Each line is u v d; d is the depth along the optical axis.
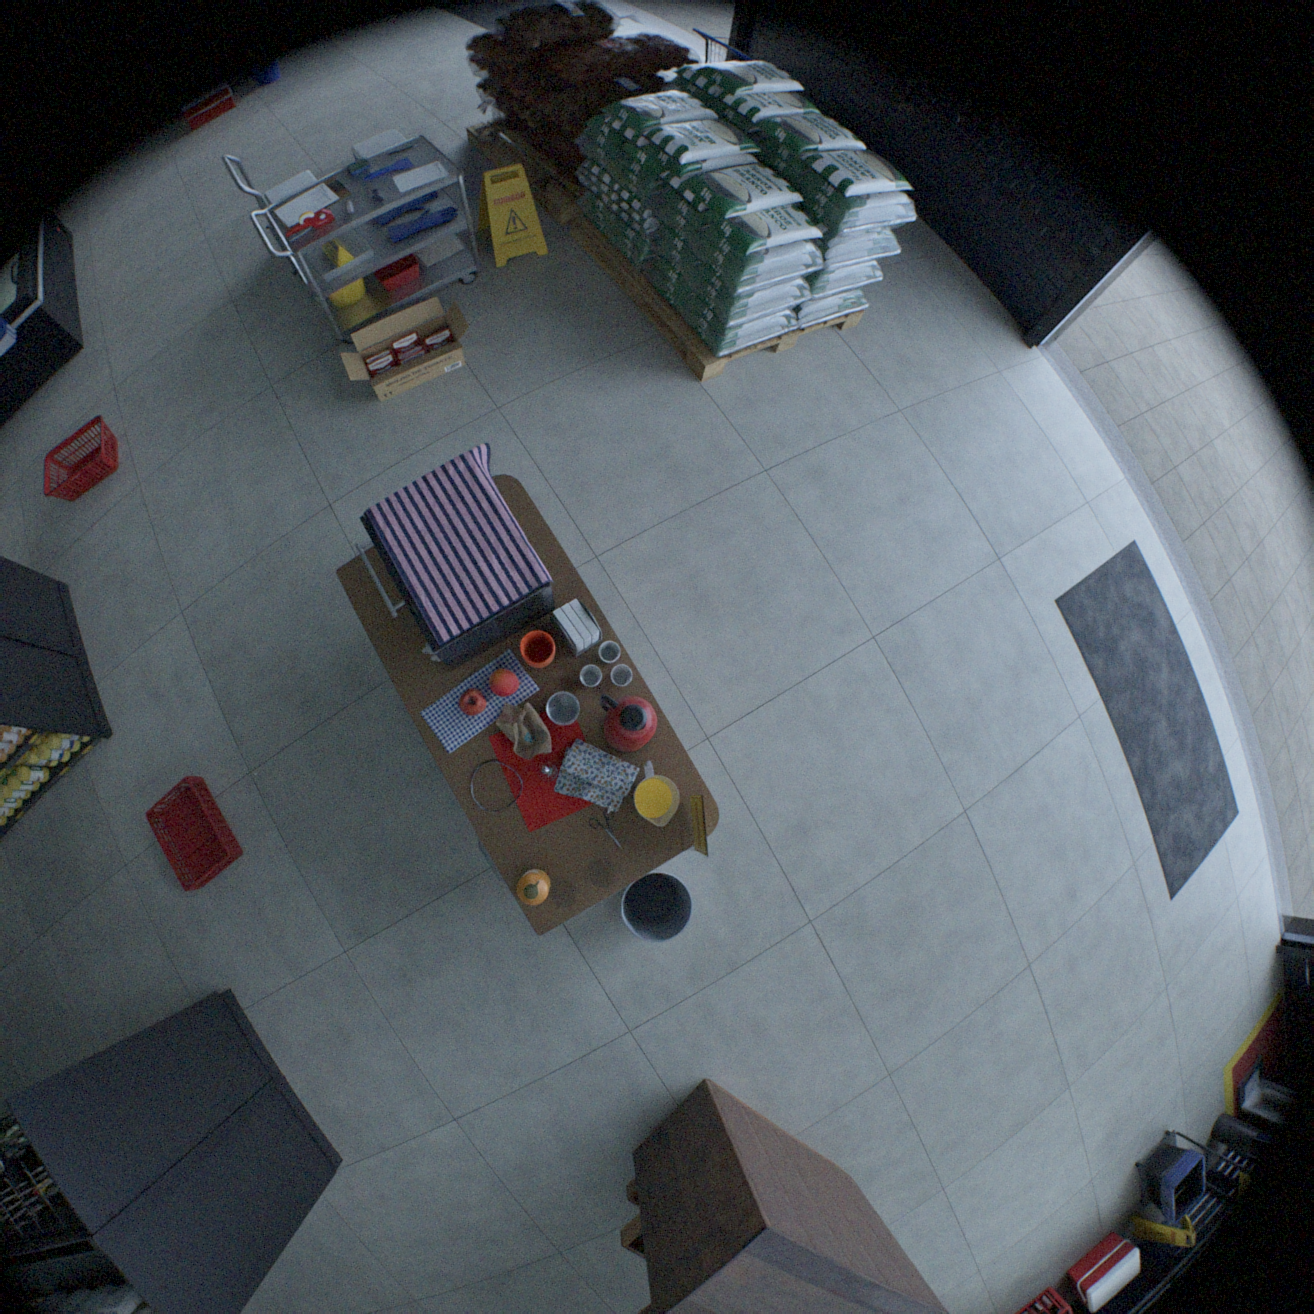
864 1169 2.791
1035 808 2.855
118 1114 1.677
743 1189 1.833
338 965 2.822
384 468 2.902
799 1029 2.818
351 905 2.832
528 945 2.829
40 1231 1.437
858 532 2.897
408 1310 2.751
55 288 2.550
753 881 2.841
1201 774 2.859
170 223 2.986
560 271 2.947
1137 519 2.917
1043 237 2.262
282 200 2.103
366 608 1.970
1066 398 2.943
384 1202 2.779
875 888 2.841
